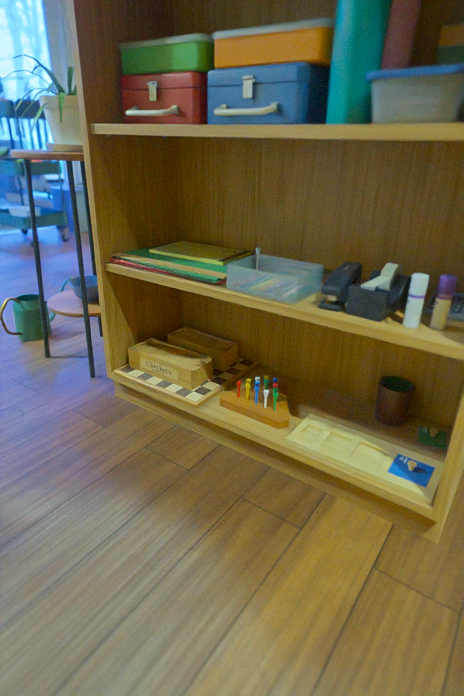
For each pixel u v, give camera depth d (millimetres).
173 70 848
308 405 1014
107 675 576
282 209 1007
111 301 1073
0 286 2020
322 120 785
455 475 697
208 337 1205
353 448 857
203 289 876
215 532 782
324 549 756
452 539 783
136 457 960
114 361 1131
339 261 969
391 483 776
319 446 860
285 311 783
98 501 843
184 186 1144
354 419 967
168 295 1235
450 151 789
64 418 1087
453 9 729
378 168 865
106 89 922
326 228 962
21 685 565
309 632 630
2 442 999
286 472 921
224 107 797
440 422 955
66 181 3449
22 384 1232
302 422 932
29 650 602
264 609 658
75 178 3484
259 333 1155
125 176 1014
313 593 683
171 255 1026
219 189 1086
